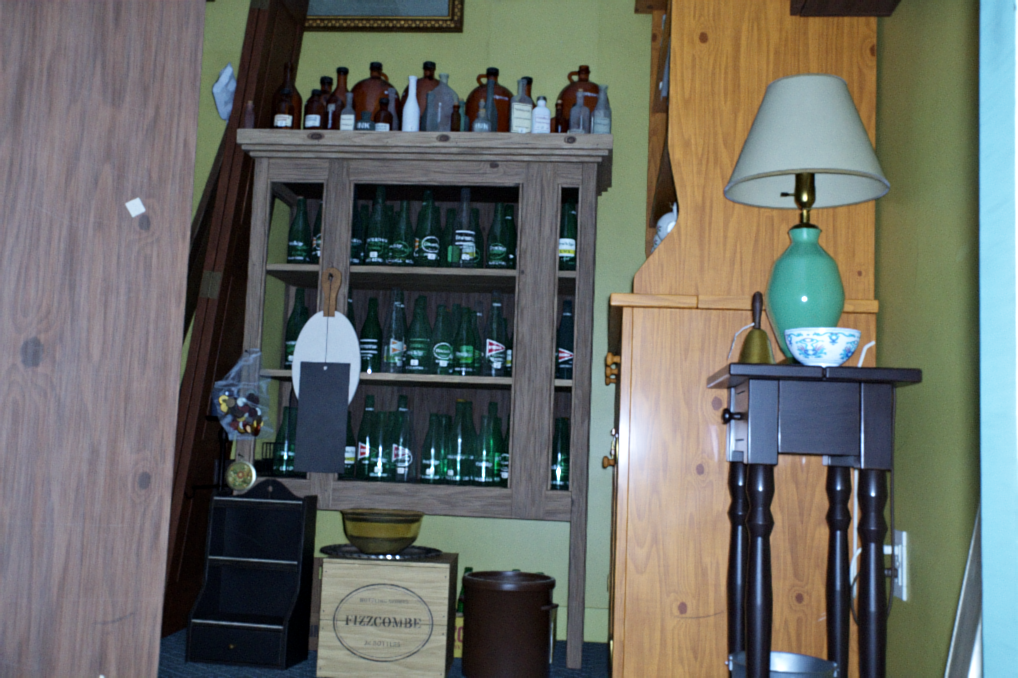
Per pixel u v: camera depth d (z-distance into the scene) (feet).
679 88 6.993
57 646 3.909
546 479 9.371
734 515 6.239
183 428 9.854
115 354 4.101
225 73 10.243
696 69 6.995
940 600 5.376
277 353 10.579
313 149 9.774
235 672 8.527
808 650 6.504
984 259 2.169
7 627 3.798
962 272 5.187
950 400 5.305
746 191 6.568
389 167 9.801
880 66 6.913
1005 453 2.026
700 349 6.753
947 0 5.574
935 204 5.649
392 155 9.759
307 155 9.834
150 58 4.255
